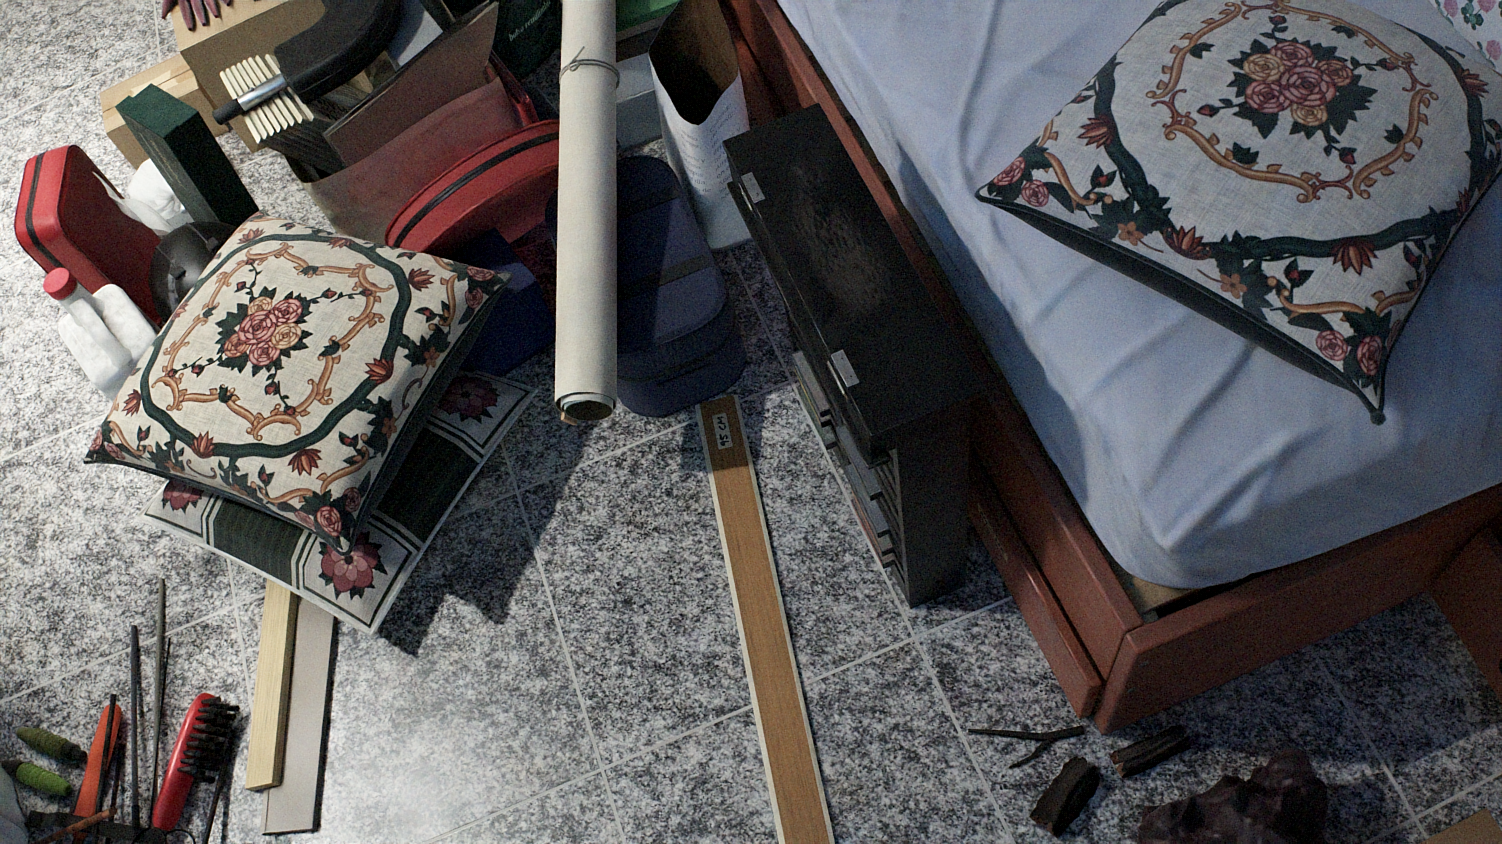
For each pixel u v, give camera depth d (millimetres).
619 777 1587
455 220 1734
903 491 1316
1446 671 1483
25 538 1930
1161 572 1221
